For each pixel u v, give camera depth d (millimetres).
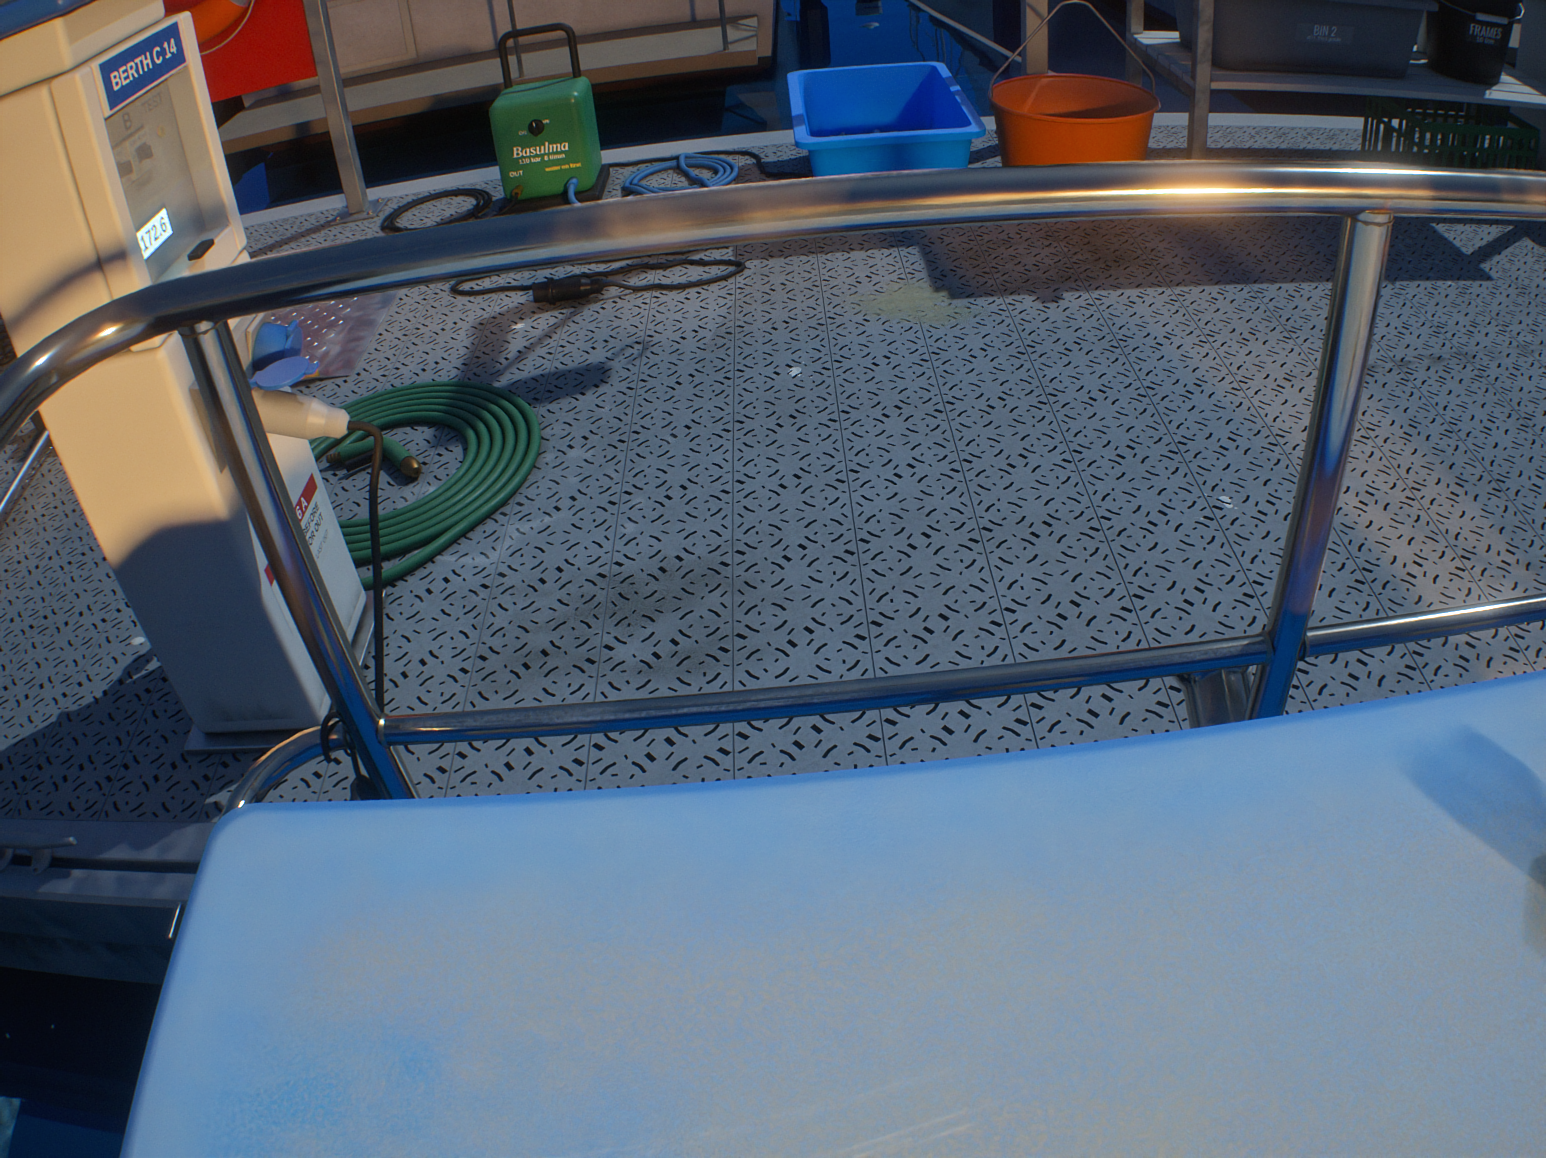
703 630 1446
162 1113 356
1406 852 436
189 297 449
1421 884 422
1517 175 469
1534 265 2249
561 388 1970
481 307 2270
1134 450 1710
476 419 1868
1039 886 444
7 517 1788
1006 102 2564
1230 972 402
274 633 1208
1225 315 2054
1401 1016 375
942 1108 369
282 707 1278
